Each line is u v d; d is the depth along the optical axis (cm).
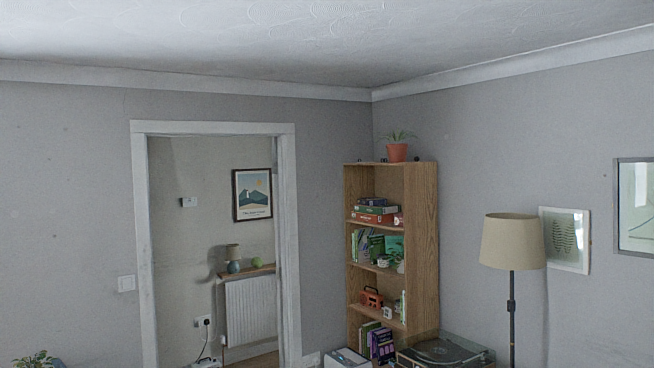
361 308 306.2
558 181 212.1
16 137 205.8
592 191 199.3
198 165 374.6
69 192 218.6
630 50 182.8
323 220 303.9
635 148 184.1
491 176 243.1
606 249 195.8
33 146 209.6
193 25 155.9
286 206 287.3
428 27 166.7
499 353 245.3
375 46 193.5
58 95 214.6
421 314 269.8
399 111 300.9
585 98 199.6
